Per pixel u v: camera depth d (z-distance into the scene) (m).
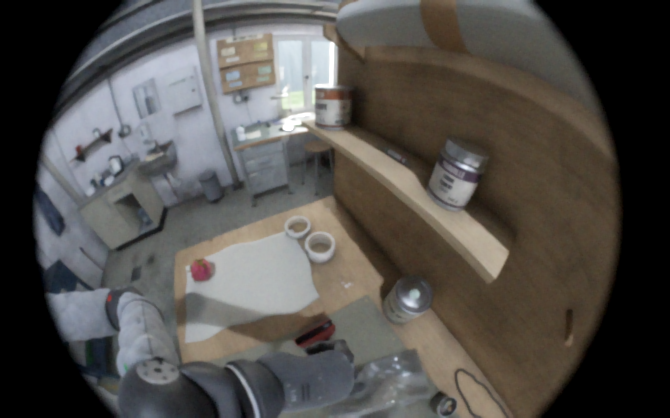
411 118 0.329
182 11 0.500
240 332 0.403
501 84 0.140
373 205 0.580
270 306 0.469
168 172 1.609
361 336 0.409
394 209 0.492
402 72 0.289
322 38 1.630
